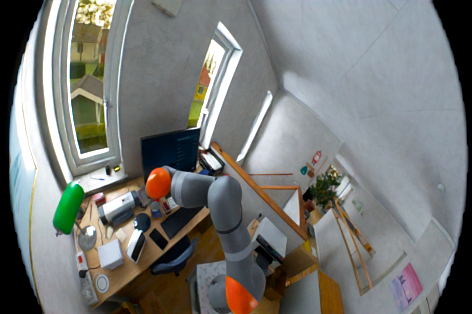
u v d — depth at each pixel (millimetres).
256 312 948
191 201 401
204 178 457
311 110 2666
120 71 356
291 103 2937
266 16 828
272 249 994
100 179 469
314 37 677
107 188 535
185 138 844
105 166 515
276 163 3502
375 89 474
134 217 574
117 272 293
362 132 1160
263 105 3162
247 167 4082
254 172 3970
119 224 466
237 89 1481
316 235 2773
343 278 1136
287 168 3339
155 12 332
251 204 1477
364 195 3700
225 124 1734
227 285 351
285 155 3308
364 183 3332
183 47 614
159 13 353
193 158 1040
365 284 1472
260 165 3805
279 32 959
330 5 319
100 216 358
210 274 627
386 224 1780
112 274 264
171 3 340
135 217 567
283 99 3034
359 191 4208
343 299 857
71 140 239
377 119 662
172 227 706
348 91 864
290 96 2911
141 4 246
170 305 658
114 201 485
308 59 1039
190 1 431
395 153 580
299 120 2910
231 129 1997
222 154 1586
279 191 2579
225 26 750
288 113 3040
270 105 3273
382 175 1234
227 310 447
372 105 626
